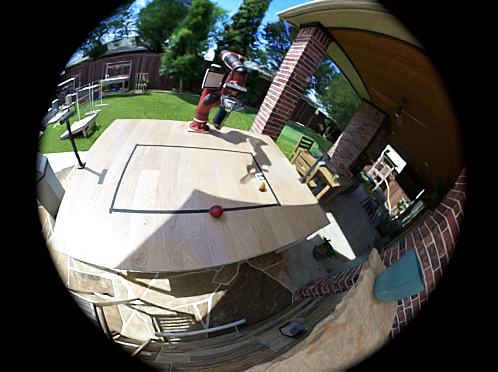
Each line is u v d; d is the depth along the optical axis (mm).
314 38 937
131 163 583
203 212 605
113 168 490
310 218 868
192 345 330
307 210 920
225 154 1020
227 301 859
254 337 475
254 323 730
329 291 794
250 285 1062
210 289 899
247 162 1057
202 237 513
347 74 1823
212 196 696
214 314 712
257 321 754
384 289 224
